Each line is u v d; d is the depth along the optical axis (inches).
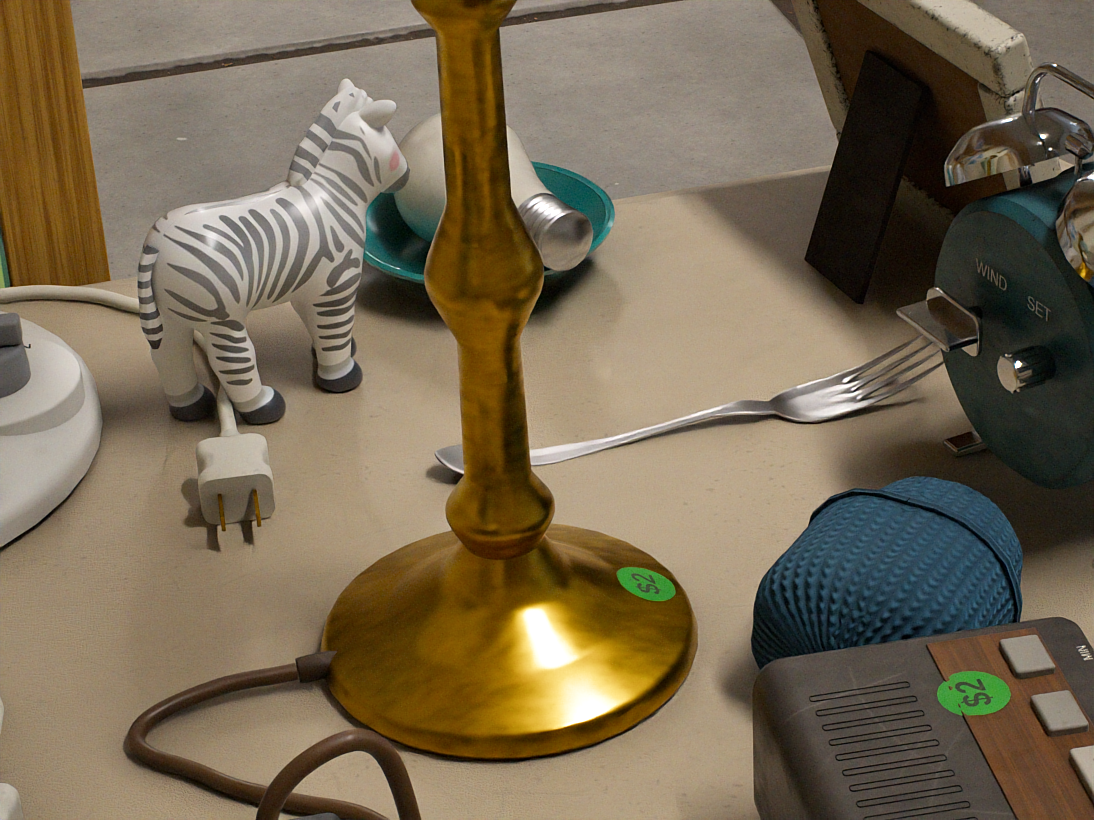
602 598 36.00
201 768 34.43
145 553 39.06
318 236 41.08
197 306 40.22
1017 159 36.65
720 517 39.13
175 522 39.72
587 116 119.59
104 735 35.48
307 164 41.18
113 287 45.99
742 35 126.24
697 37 126.30
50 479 39.86
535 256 33.53
